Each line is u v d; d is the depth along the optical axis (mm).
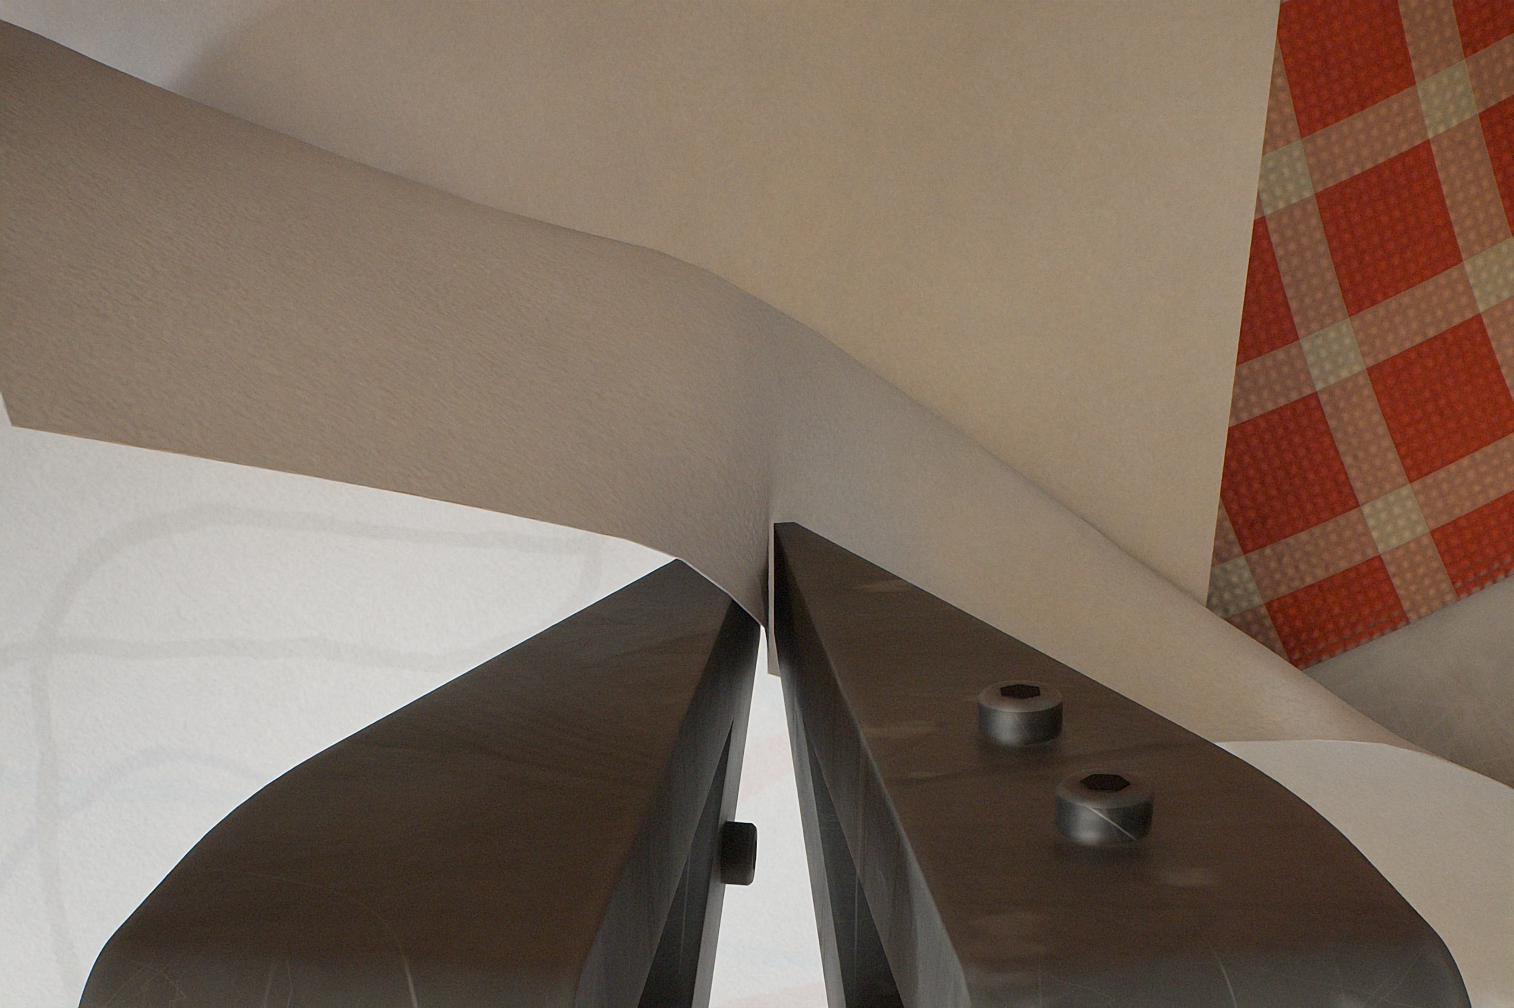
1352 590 219
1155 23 158
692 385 128
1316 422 215
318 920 79
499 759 96
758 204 174
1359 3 205
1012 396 175
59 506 177
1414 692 224
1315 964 75
